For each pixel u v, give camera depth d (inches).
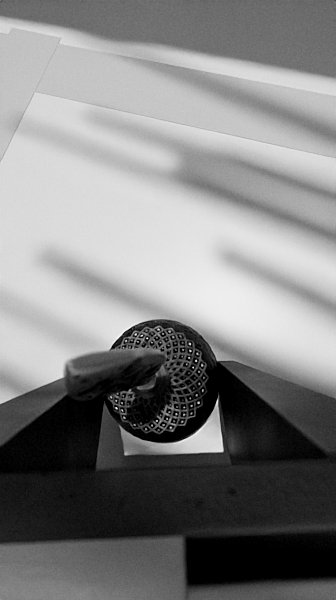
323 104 6.81
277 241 6.31
